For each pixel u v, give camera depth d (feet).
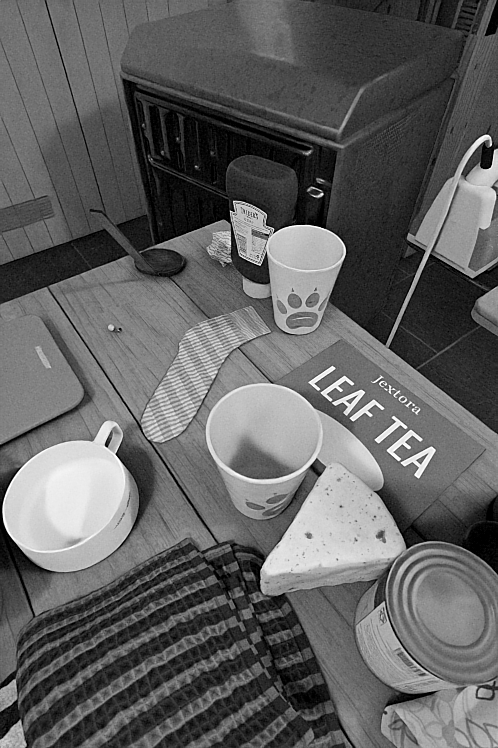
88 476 1.333
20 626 1.088
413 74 3.239
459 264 1.915
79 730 0.781
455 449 1.399
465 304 6.210
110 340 1.730
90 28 5.482
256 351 1.695
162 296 1.904
